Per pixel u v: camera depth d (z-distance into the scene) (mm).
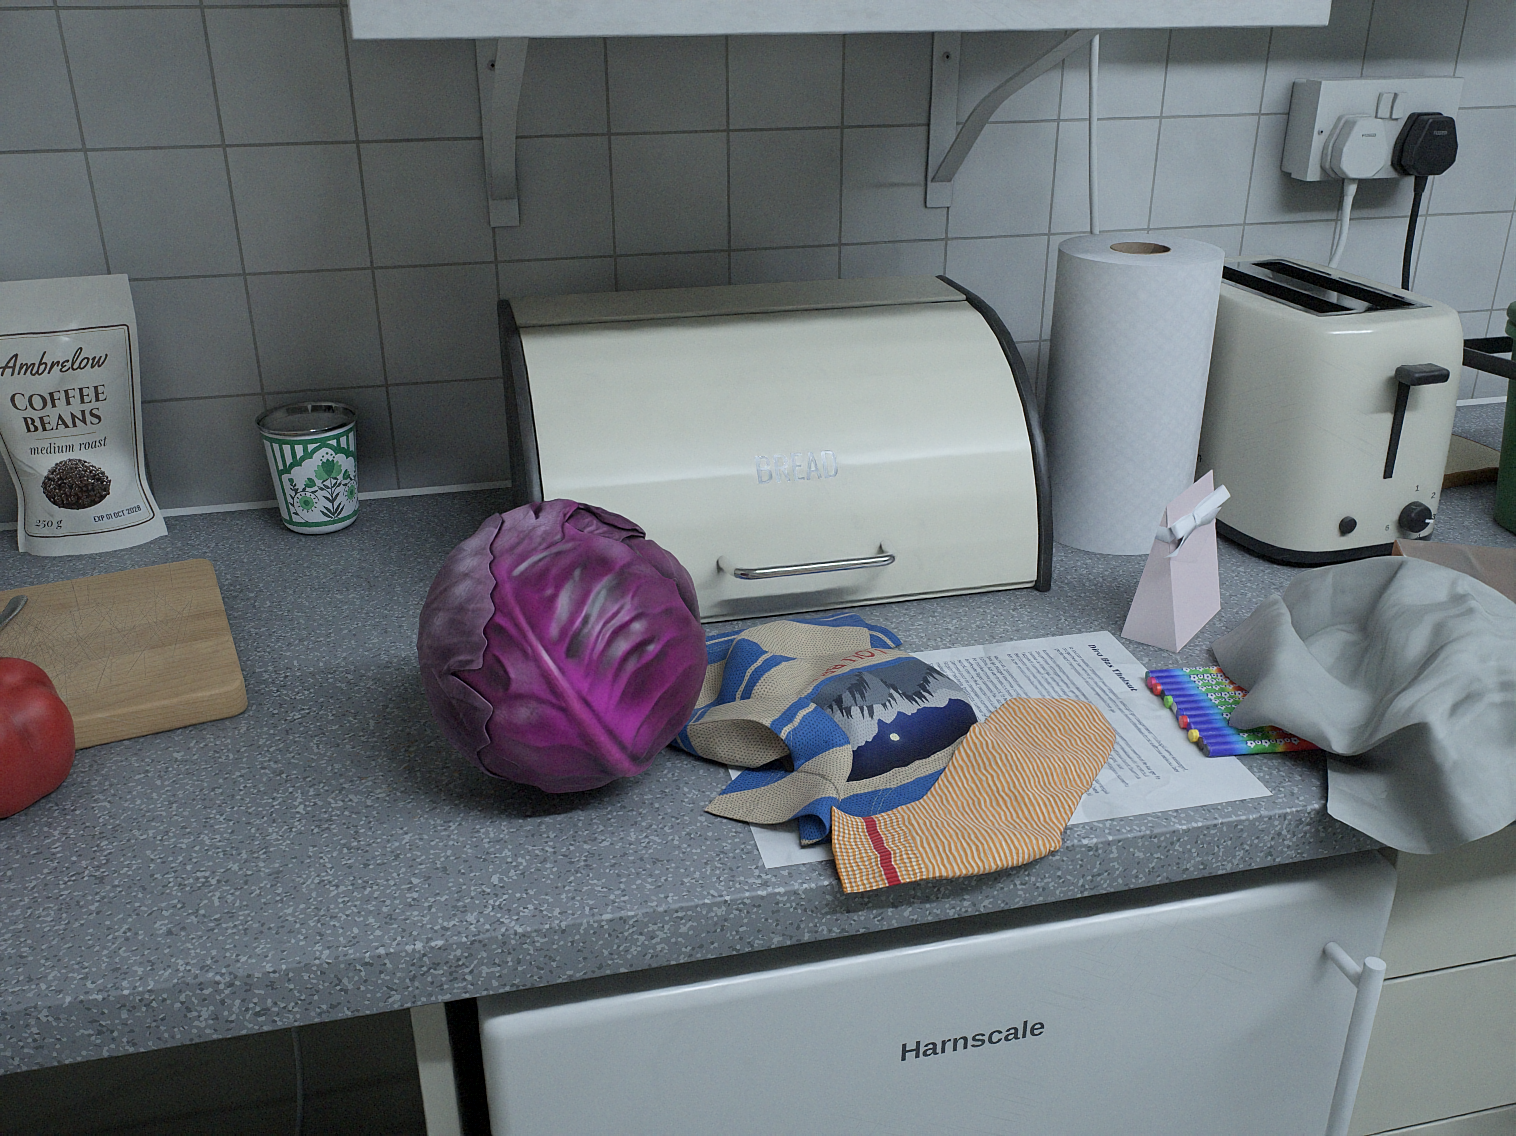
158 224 1067
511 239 1136
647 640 707
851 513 972
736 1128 770
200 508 1163
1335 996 848
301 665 917
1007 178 1219
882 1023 765
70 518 1066
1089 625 971
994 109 1090
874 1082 782
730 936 704
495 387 1183
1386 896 822
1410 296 1072
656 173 1143
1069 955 779
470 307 1151
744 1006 735
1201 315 1016
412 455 1190
